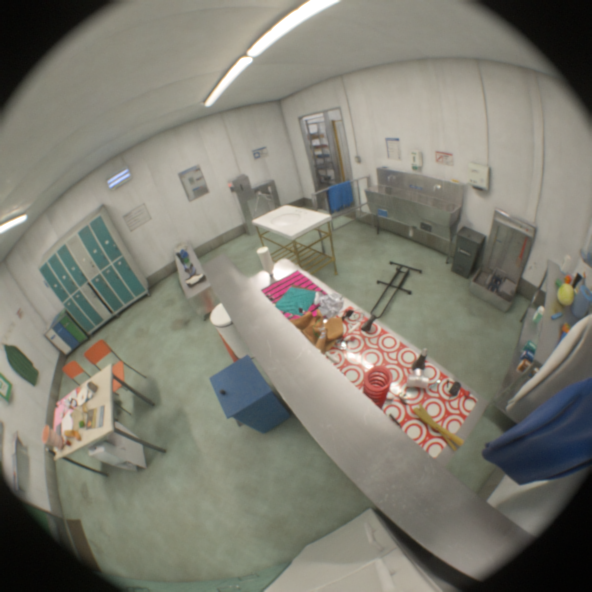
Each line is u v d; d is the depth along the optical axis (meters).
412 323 2.058
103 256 2.855
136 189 3.039
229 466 1.367
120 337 3.000
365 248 3.266
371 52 1.201
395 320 2.147
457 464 0.941
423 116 1.760
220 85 1.571
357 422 0.458
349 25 0.669
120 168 2.583
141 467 1.324
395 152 2.476
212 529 0.891
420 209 2.299
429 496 0.259
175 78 1.050
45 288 2.439
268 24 0.618
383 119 2.248
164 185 3.330
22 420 0.855
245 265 3.678
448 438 0.488
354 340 0.904
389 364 0.776
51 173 1.090
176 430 1.669
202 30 0.498
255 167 4.158
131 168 2.782
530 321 1.292
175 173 3.336
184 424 1.718
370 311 2.249
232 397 1.252
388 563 0.175
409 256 2.884
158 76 0.867
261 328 0.772
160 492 1.133
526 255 1.513
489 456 0.493
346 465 0.382
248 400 1.219
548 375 0.398
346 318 0.991
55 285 2.348
